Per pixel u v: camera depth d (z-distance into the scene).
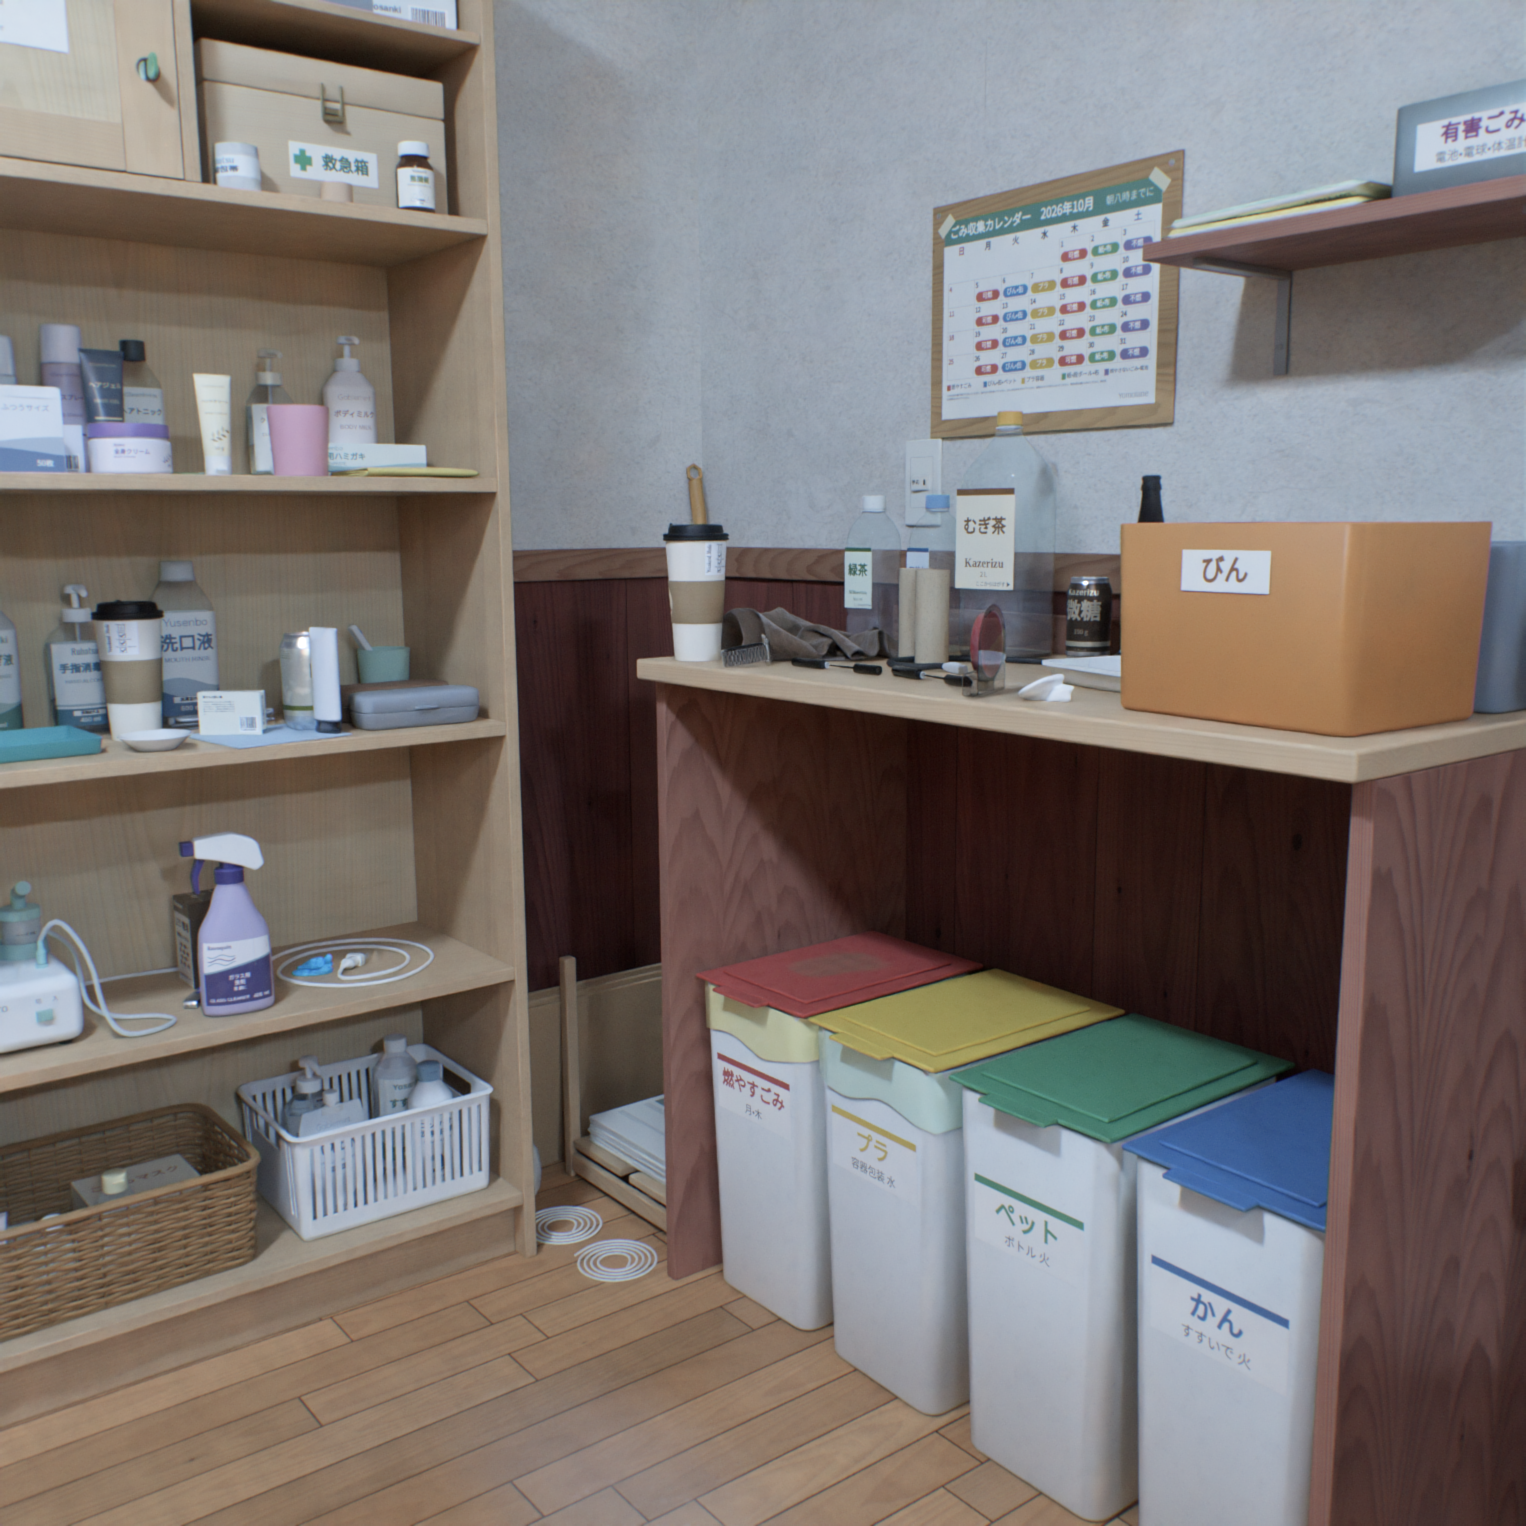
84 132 1.573
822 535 2.293
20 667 1.884
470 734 1.944
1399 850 1.176
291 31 1.780
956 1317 1.715
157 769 1.704
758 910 2.045
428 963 2.041
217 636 2.031
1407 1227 1.265
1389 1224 1.245
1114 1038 1.697
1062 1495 1.562
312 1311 1.941
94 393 1.757
